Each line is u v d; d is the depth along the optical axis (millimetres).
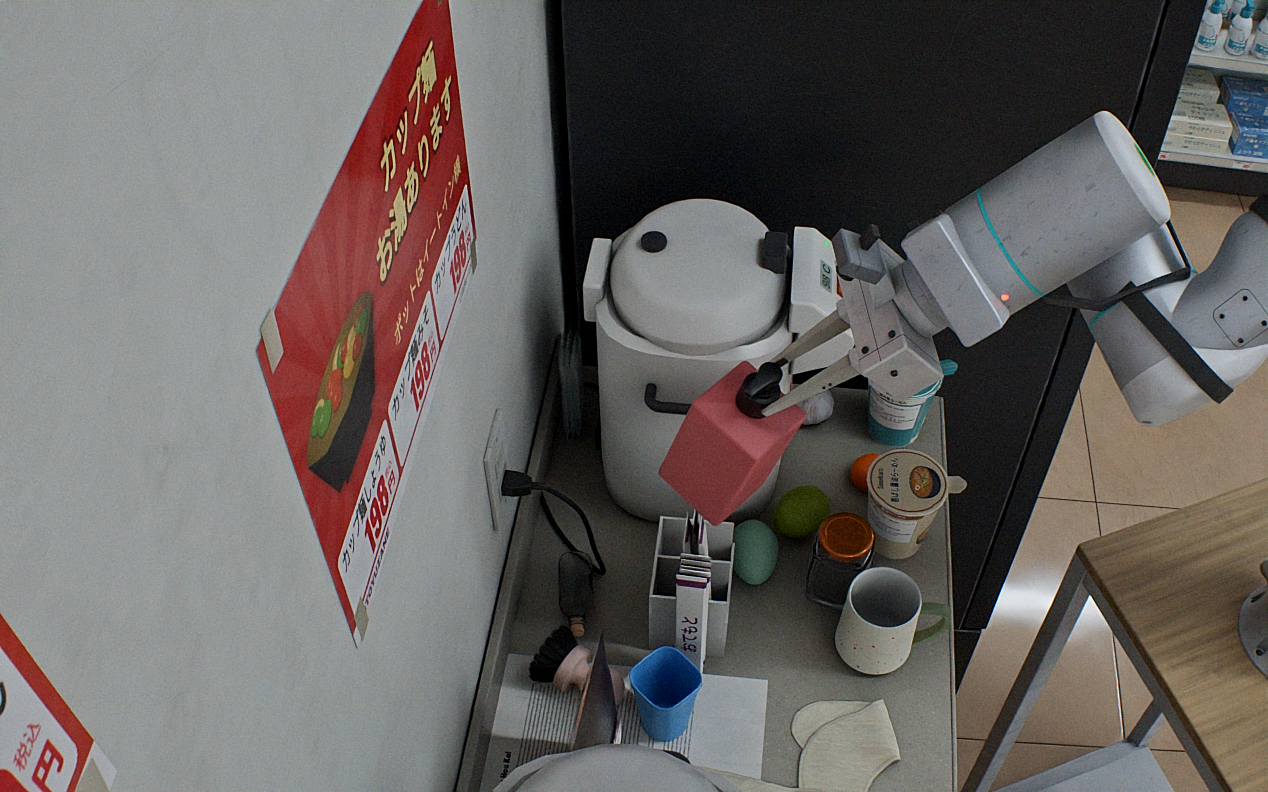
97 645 485
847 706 1336
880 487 1405
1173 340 906
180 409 552
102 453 481
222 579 614
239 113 584
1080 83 1309
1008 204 902
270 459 670
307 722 760
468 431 1166
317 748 783
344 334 777
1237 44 3077
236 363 612
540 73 1361
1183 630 1375
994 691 2335
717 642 1362
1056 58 1290
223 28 554
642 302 1276
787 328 1302
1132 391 939
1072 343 1602
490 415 1262
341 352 774
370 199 803
